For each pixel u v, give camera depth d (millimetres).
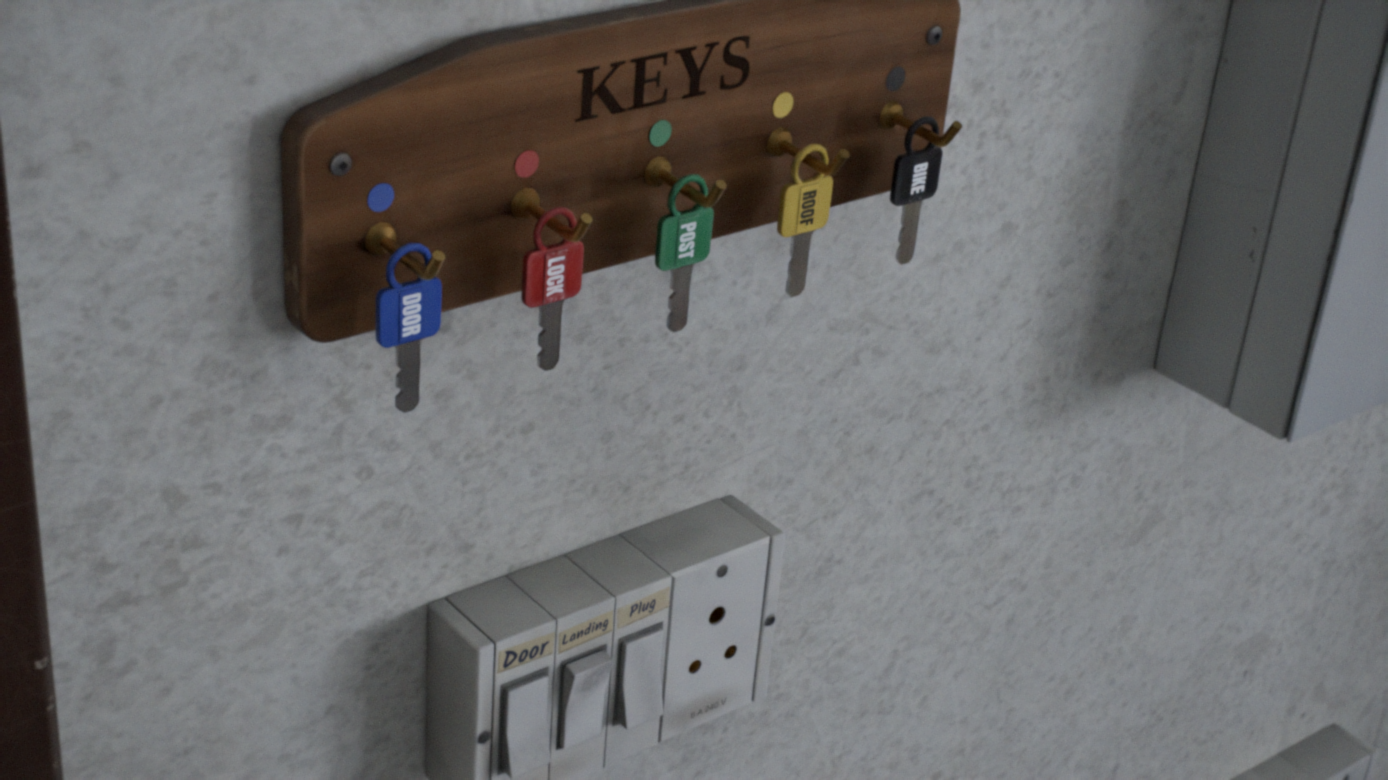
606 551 847
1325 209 947
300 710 792
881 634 1010
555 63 712
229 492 724
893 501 968
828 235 859
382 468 763
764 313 856
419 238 709
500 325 768
